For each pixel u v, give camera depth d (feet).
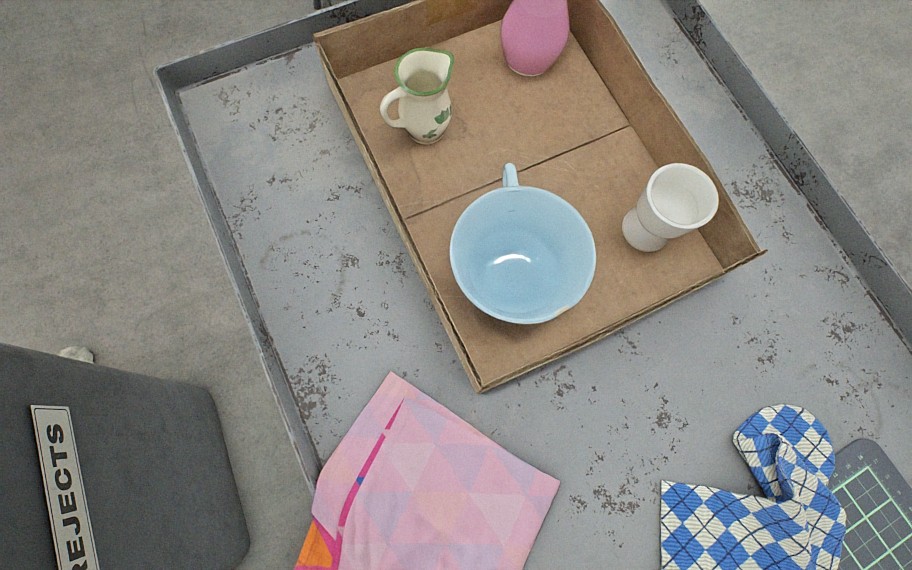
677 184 1.162
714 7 4.924
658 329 1.236
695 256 1.265
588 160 1.327
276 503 3.540
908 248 4.296
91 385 2.339
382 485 1.097
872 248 1.228
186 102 1.353
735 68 1.376
